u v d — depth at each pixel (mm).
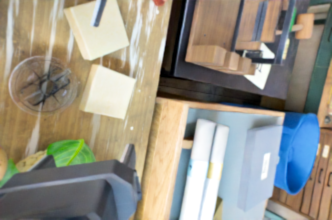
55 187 199
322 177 2157
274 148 1075
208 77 738
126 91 513
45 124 442
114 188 206
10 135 410
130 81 516
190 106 706
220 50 599
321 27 2789
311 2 2264
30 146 433
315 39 2818
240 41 740
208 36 683
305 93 2842
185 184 752
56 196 188
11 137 411
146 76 576
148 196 648
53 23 423
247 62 694
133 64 545
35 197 191
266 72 976
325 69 2141
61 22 431
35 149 439
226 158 891
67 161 374
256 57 699
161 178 617
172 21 712
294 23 1073
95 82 463
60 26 431
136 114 575
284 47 646
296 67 2933
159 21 574
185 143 667
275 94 1076
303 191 2325
